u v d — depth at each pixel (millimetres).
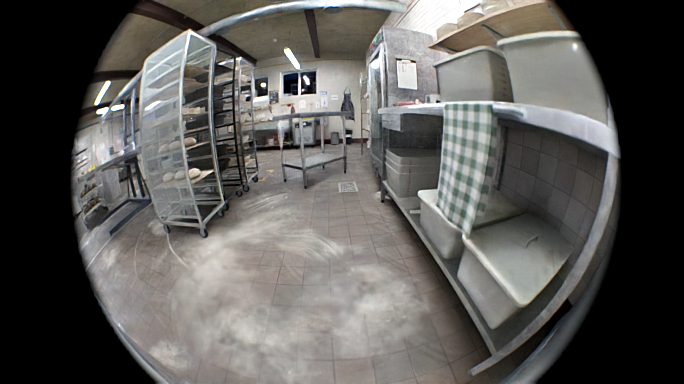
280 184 2457
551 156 519
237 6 1561
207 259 990
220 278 857
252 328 591
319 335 613
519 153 794
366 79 3278
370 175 2731
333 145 5532
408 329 614
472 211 427
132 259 635
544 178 589
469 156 434
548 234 432
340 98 5427
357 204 1864
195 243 1127
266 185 2430
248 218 1588
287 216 1648
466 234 445
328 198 2013
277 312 714
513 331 263
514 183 860
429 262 1031
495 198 853
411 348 512
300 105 5388
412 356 471
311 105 5349
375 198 1984
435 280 880
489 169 376
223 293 754
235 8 1596
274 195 2105
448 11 1034
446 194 562
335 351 534
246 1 1517
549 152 532
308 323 673
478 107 364
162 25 836
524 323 262
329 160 2527
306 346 550
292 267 1043
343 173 2851
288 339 573
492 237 542
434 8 1215
